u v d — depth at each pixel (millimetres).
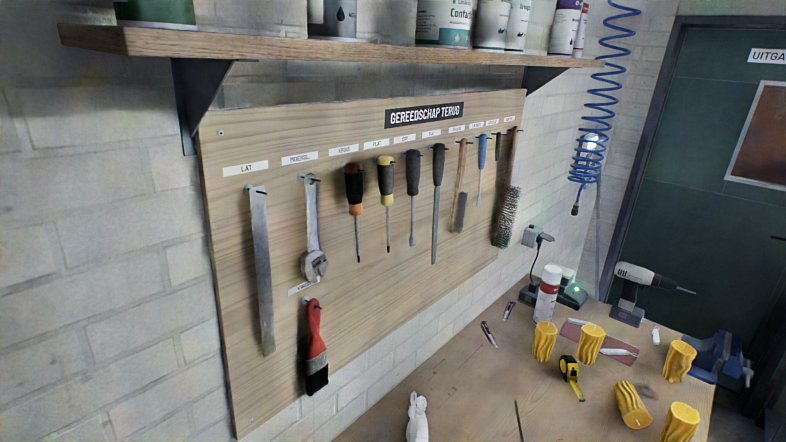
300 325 807
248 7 569
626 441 1093
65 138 456
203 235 616
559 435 1098
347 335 936
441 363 1325
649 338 1510
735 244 2282
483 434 1087
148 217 548
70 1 426
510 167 1284
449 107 985
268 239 686
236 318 683
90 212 495
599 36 1731
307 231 711
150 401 628
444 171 1053
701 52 2173
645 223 2557
